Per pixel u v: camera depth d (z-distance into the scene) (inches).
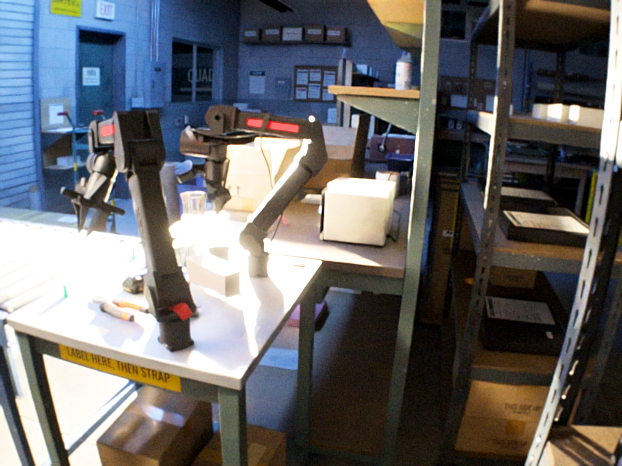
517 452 63.24
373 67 323.30
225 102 333.70
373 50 320.14
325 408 70.30
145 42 227.08
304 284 47.52
